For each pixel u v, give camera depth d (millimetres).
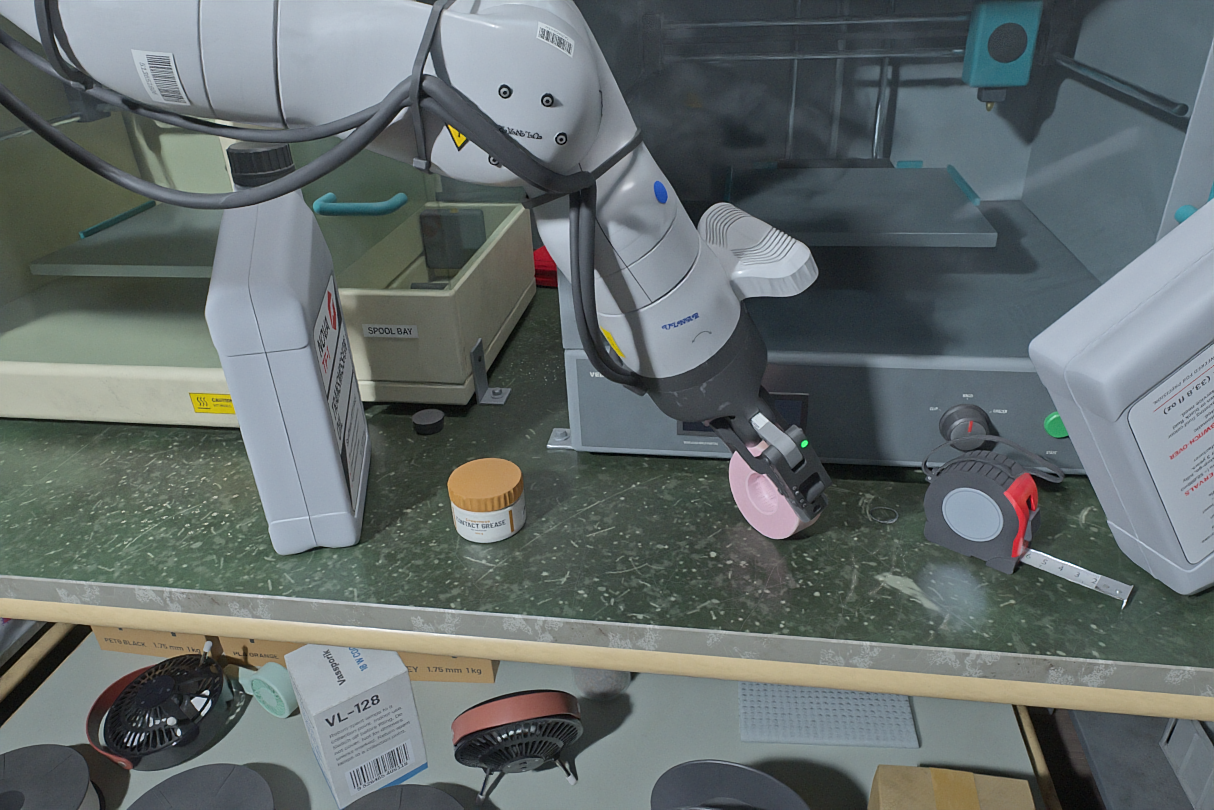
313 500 578
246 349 518
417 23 316
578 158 352
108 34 308
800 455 476
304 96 330
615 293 417
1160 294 438
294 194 564
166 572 589
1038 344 460
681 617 529
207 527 634
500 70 318
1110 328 442
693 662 543
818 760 1155
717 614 530
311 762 1186
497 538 601
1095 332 445
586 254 385
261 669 1242
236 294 502
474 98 324
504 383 821
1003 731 1184
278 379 532
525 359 866
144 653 1380
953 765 1139
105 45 311
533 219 1200
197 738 1183
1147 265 452
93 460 726
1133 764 1132
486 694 1281
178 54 313
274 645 1320
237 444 740
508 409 775
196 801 1063
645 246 400
